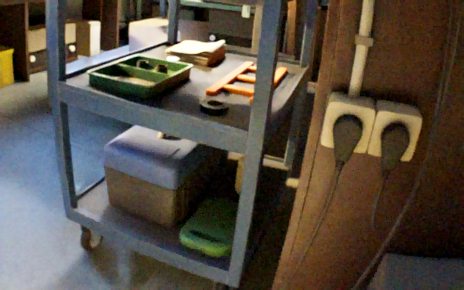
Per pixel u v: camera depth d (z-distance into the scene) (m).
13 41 2.103
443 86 0.410
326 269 0.566
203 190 0.985
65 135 0.779
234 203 0.909
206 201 0.907
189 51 1.020
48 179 1.185
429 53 0.445
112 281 0.787
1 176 1.129
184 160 0.821
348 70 0.491
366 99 0.477
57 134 0.772
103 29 3.024
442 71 0.408
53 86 0.744
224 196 0.981
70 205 0.818
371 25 0.454
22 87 2.019
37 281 0.713
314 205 0.550
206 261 0.724
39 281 0.715
